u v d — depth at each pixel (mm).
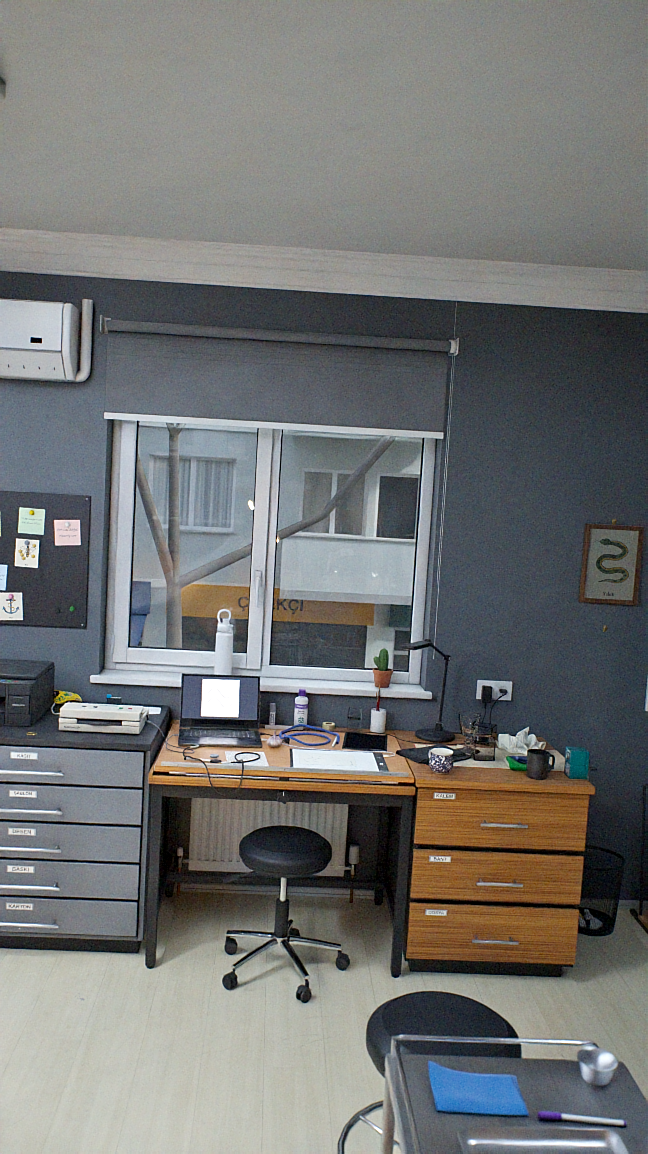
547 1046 3126
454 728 4141
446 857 3464
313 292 3946
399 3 1865
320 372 3955
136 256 3861
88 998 3257
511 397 4014
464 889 3479
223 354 3937
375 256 3832
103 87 2347
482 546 4070
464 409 4012
